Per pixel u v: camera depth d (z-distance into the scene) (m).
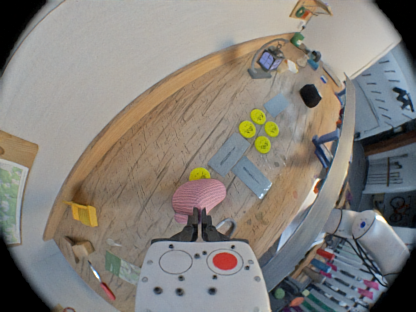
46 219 0.161
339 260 0.931
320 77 0.544
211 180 0.283
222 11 0.203
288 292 0.683
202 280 0.060
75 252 0.185
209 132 0.372
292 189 0.370
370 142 2.014
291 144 0.401
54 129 0.129
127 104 0.291
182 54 0.286
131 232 0.288
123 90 0.243
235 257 0.084
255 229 0.333
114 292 0.203
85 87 0.148
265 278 0.180
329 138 0.317
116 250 0.264
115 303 0.177
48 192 0.162
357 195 1.499
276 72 0.468
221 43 0.342
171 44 0.230
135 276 0.247
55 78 0.075
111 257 0.249
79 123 0.189
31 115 0.058
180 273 0.065
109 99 0.227
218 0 0.160
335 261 1.046
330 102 0.503
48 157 0.137
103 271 0.226
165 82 0.312
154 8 0.114
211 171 0.352
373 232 0.096
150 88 0.303
